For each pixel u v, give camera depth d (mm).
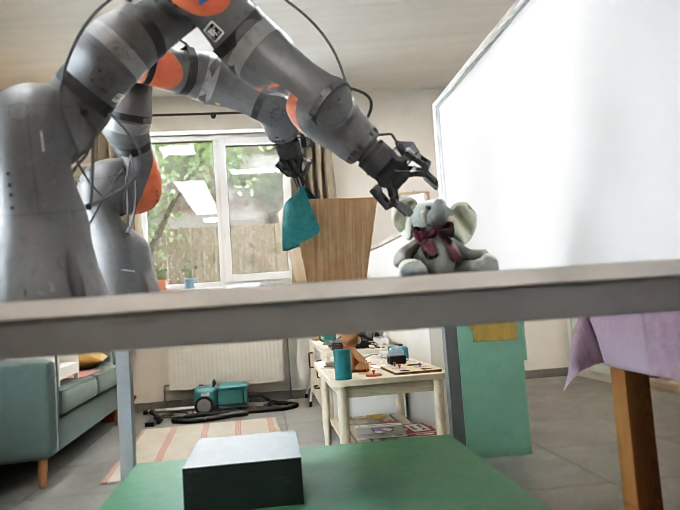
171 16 1369
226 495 1760
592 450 3061
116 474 3178
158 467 2311
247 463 1772
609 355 1701
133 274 1877
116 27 1281
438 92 5641
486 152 2082
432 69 5155
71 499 2842
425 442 2408
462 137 2321
